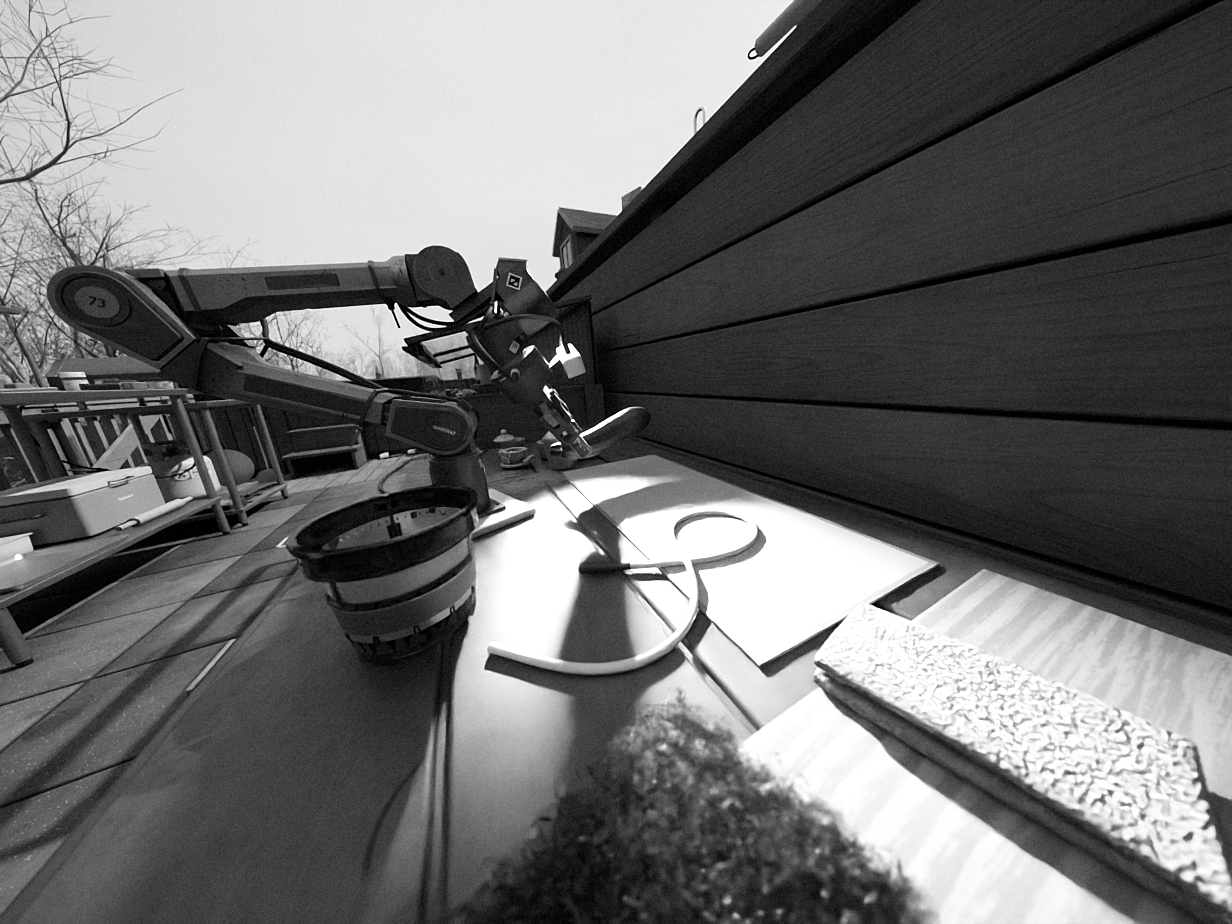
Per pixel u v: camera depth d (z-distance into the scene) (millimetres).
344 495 2648
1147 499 272
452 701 199
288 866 134
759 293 574
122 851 142
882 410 436
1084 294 283
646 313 907
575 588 295
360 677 220
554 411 424
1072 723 142
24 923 124
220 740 186
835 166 437
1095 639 204
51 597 1490
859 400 457
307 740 182
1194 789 119
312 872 132
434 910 124
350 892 126
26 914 126
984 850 122
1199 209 236
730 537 356
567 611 267
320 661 235
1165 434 261
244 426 3418
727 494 473
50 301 277
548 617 262
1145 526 275
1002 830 127
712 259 658
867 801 138
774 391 578
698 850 120
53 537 1457
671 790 133
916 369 395
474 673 216
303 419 3612
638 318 949
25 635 1246
